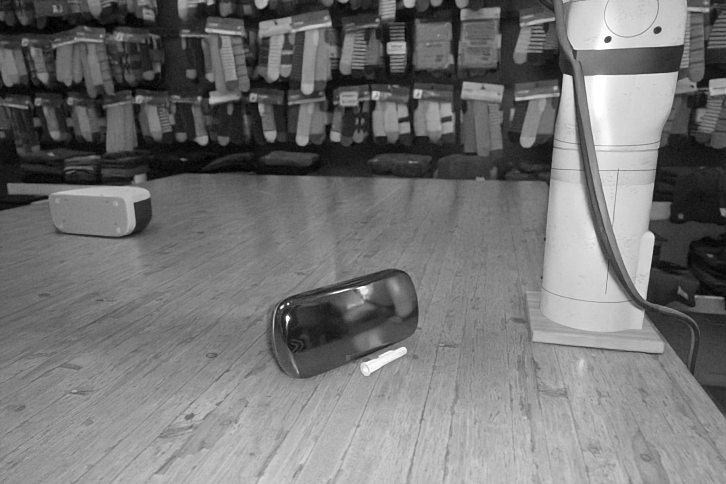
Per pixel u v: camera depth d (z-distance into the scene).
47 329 0.523
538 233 0.913
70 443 0.341
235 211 1.147
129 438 0.346
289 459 0.323
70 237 0.917
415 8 2.510
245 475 0.309
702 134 2.155
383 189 1.454
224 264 0.743
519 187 1.467
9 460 0.325
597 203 0.378
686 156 2.386
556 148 0.480
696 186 1.927
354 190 1.440
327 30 2.385
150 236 0.919
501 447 0.333
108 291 0.634
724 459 0.319
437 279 0.668
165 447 0.336
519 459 0.321
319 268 0.720
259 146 2.888
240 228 0.976
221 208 1.185
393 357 0.441
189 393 0.401
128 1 2.701
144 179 2.658
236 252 0.807
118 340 0.496
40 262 0.762
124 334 0.509
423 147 2.668
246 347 0.478
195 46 2.637
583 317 0.478
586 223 0.458
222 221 1.041
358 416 0.368
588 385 0.407
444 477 0.306
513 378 0.418
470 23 2.313
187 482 0.304
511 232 0.923
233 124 2.701
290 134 2.622
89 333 0.512
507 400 0.387
